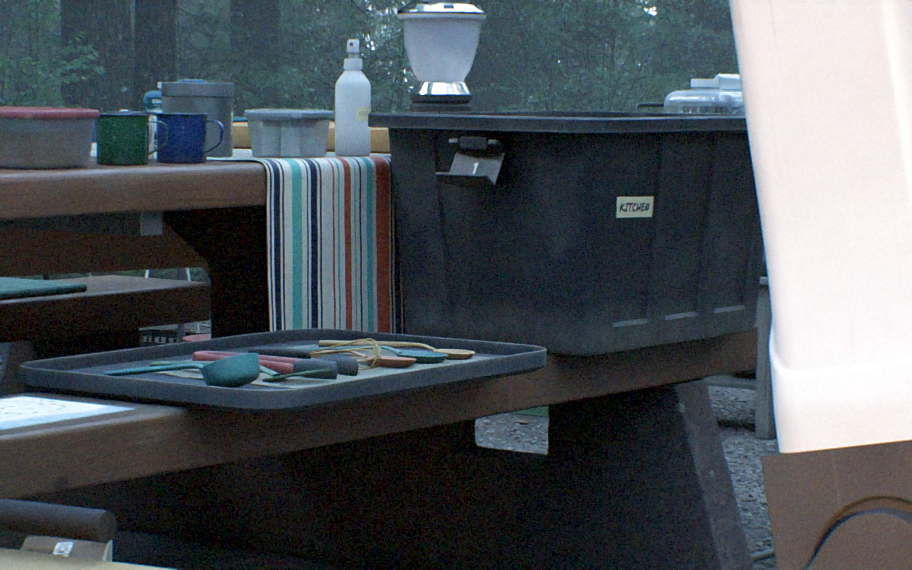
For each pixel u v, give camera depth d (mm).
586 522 4678
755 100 716
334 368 3708
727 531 4557
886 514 692
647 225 4284
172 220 5235
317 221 4291
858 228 706
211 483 5218
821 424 706
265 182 4180
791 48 711
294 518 5092
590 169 4137
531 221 4216
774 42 713
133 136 4001
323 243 4307
